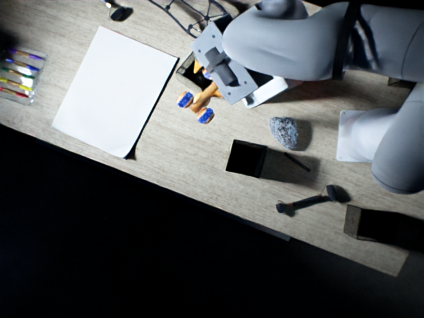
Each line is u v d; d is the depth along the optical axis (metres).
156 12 0.907
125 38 0.911
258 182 0.902
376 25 0.408
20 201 1.952
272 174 0.898
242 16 0.492
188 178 0.917
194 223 1.874
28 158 1.938
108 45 0.916
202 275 1.881
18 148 1.941
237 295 1.869
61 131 0.936
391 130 0.463
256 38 0.466
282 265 1.843
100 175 1.907
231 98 0.671
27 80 0.944
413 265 1.786
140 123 0.917
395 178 0.495
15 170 1.948
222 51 0.601
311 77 0.452
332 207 0.889
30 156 1.937
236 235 1.857
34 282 1.964
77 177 1.919
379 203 0.878
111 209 1.910
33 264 1.961
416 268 1.785
